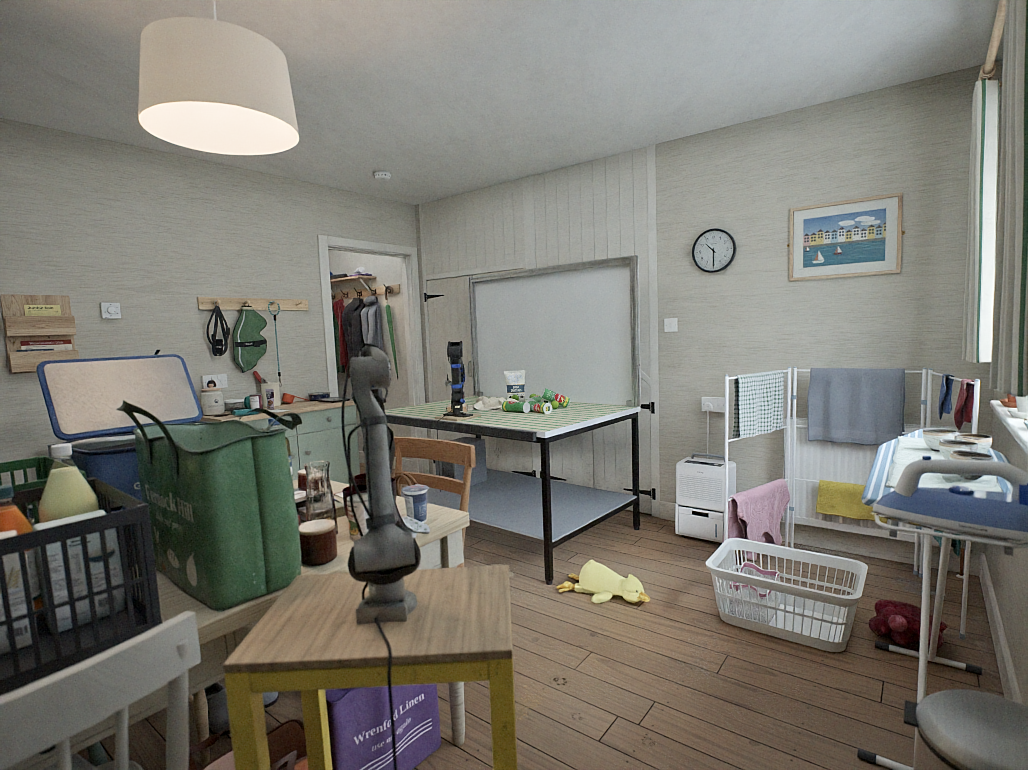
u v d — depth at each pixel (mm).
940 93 2526
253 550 1104
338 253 5485
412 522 1501
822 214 2875
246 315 3530
